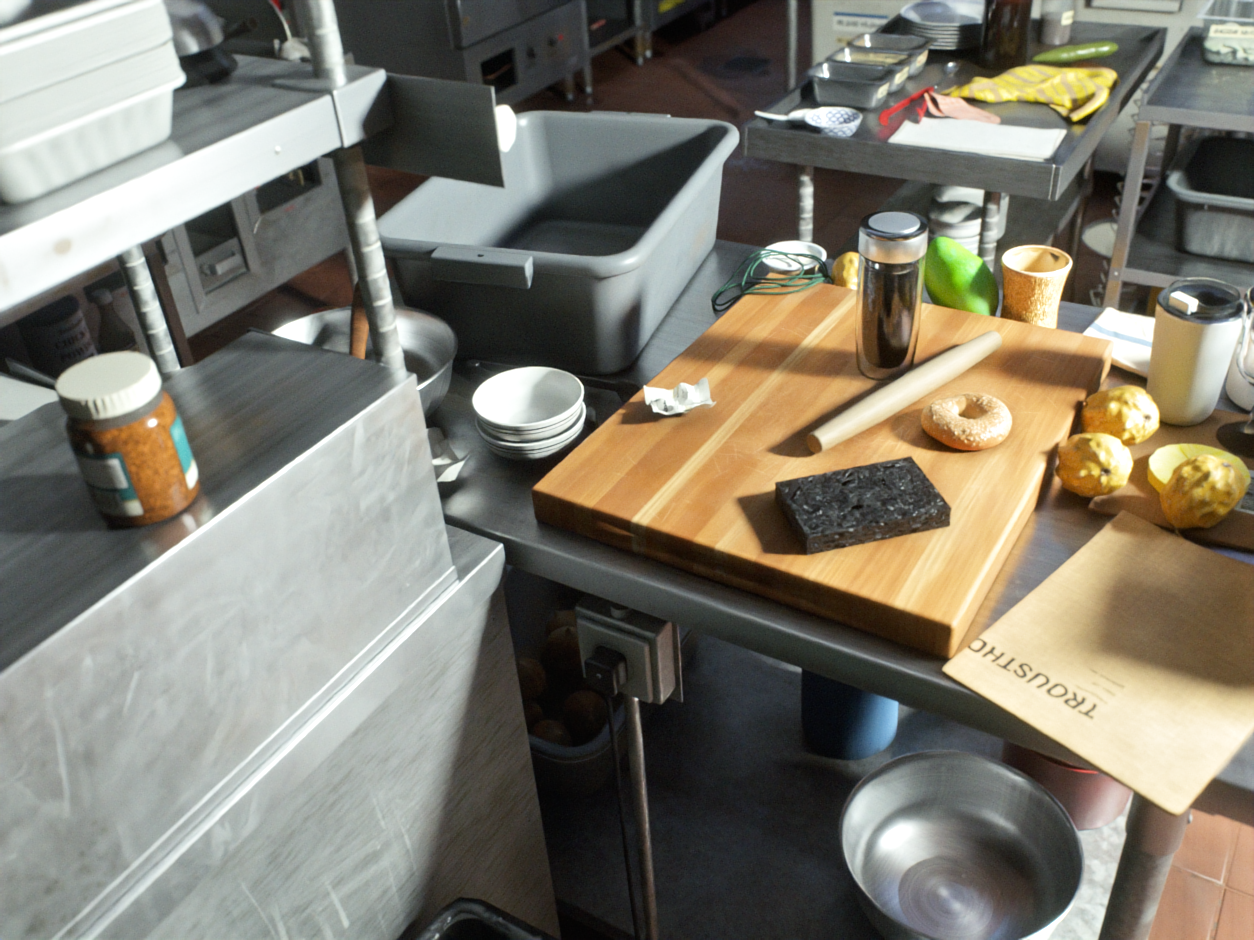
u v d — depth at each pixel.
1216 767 0.896
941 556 1.061
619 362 1.434
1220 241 2.428
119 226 0.760
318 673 1.003
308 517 0.944
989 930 1.546
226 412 0.984
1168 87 2.351
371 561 1.027
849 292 1.495
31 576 0.819
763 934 1.565
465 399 1.423
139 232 0.774
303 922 1.067
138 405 0.815
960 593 1.019
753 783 1.772
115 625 0.805
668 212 1.417
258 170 0.846
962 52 2.664
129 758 0.845
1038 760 1.615
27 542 0.852
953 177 2.109
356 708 1.046
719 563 1.110
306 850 1.044
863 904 1.511
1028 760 1.633
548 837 1.716
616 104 5.205
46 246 0.720
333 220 3.275
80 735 0.802
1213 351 1.199
